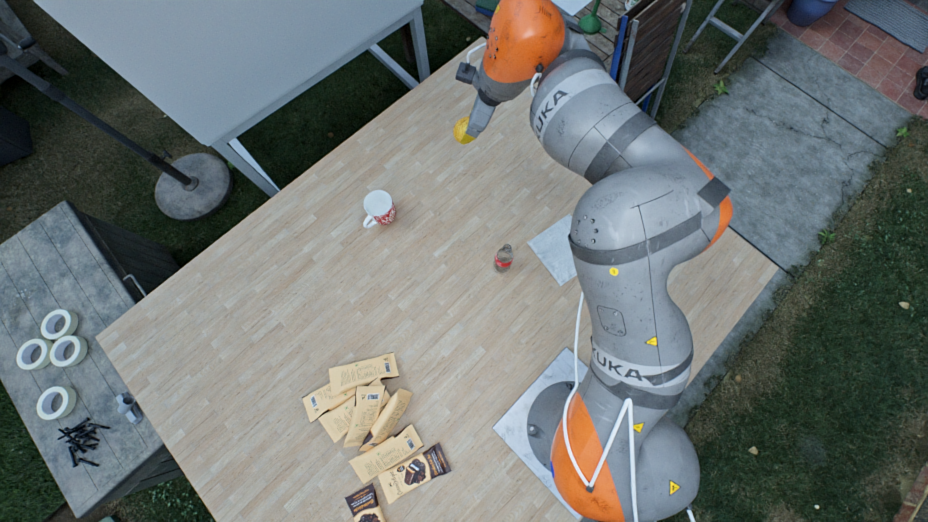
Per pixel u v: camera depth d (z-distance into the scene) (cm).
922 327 186.1
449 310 105.3
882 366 181.3
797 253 204.2
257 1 109.9
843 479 164.9
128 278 150.5
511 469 93.1
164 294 106.5
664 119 229.5
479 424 96.3
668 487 51.7
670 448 53.9
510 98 71.7
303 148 223.2
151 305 105.6
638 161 47.9
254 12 111.6
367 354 101.6
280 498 91.0
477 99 78.4
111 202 213.0
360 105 233.0
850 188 216.6
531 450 93.0
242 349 101.9
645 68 155.0
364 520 87.5
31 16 257.5
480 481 92.3
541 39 56.2
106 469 121.8
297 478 92.4
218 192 208.6
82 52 247.2
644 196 39.1
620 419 48.4
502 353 101.7
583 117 48.2
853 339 185.7
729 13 257.1
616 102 47.9
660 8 132.6
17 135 216.6
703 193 41.0
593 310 48.0
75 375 130.8
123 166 220.4
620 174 42.9
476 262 109.6
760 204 213.3
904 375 178.2
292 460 93.6
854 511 161.6
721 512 164.5
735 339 190.0
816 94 237.2
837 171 220.0
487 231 112.5
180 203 206.5
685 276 108.3
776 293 196.6
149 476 137.8
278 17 117.6
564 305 105.7
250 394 98.4
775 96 236.6
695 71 241.6
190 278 108.0
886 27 253.8
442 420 96.6
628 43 132.2
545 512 90.2
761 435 174.0
